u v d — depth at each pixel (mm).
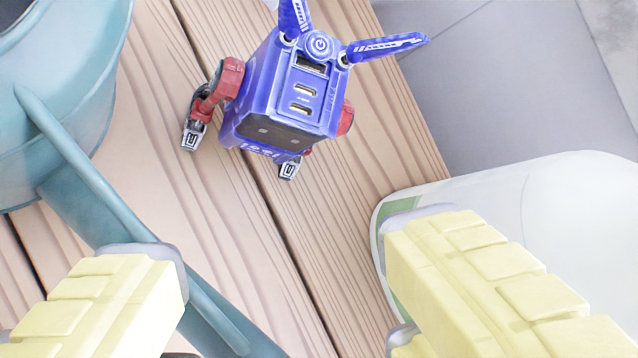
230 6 289
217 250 269
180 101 273
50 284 241
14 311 234
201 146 273
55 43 138
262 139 228
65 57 140
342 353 284
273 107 198
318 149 295
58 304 105
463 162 395
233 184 276
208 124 276
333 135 208
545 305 90
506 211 198
